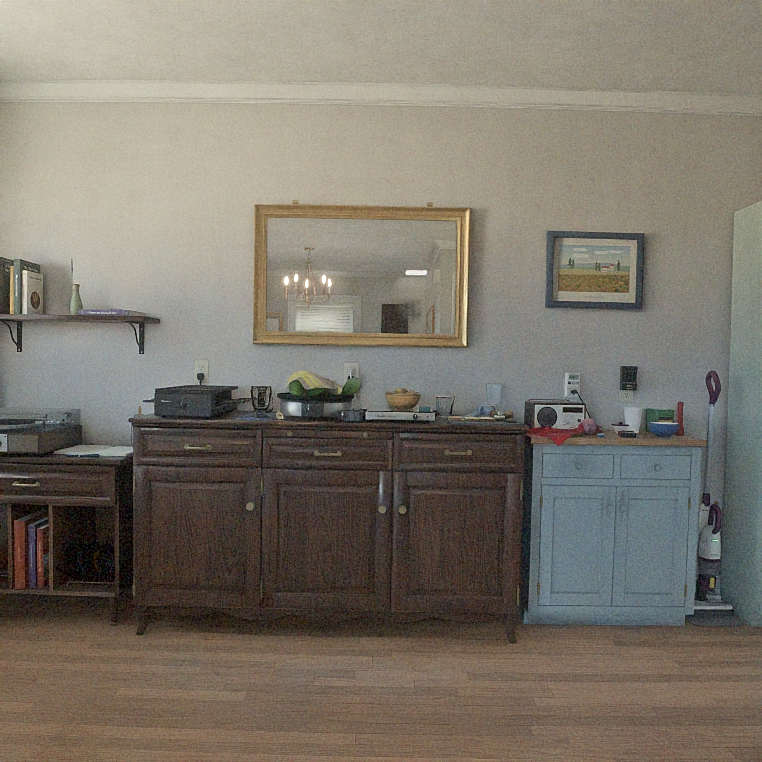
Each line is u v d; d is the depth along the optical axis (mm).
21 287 2815
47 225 2979
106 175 2971
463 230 2954
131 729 1891
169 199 2975
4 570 2822
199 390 2506
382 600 2515
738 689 2191
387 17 2329
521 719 1995
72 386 3005
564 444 2644
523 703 2091
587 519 2662
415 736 1893
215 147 2967
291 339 2969
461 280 2963
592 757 1798
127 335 2997
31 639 2480
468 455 2498
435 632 2647
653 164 2968
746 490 2802
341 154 2967
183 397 2500
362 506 2504
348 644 2517
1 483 2560
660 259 2983
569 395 2961
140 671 2252
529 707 2067
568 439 2623
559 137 2964
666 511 2660
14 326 2996
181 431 2493
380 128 2963
